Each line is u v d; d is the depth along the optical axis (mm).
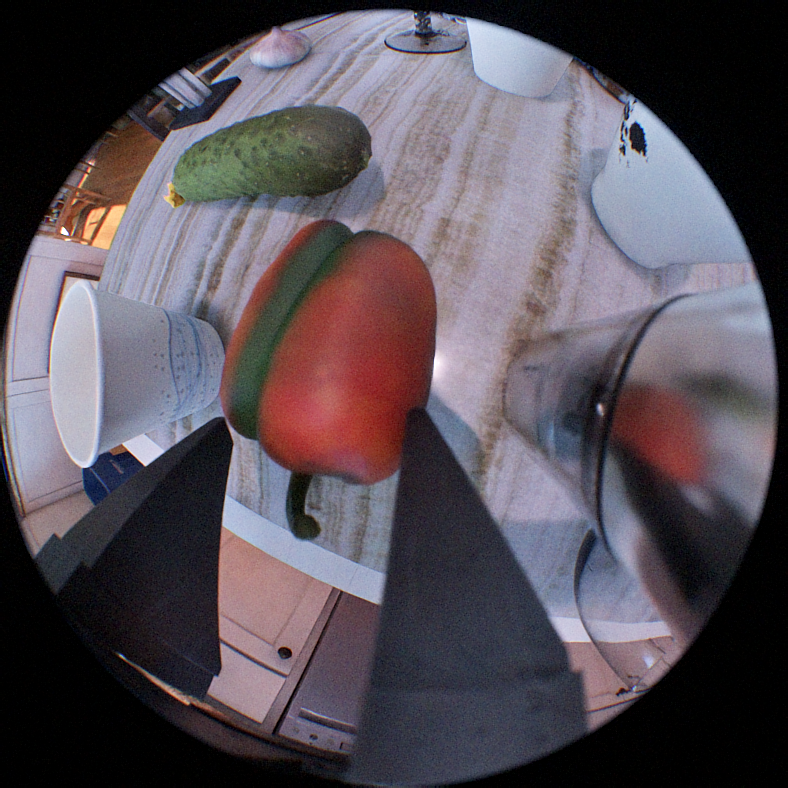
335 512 157
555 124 108
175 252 155
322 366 73
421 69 113
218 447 94
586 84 90
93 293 64
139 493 59
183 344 119
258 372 83
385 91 121
